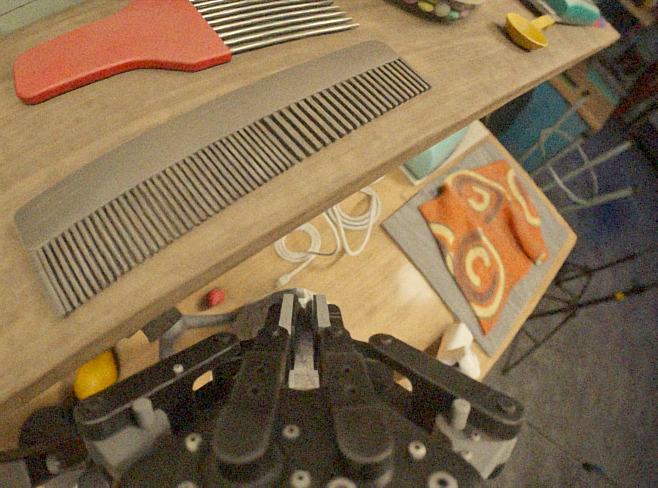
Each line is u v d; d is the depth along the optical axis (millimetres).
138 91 103
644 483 1255
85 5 116
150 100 103
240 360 105
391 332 454
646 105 2545
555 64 203
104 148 92
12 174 80
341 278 468
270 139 104
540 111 1078
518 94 188
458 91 147
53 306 69
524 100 978
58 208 78
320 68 123
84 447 248
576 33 266
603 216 1996
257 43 121
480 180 602
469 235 525
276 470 58
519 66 180
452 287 499
